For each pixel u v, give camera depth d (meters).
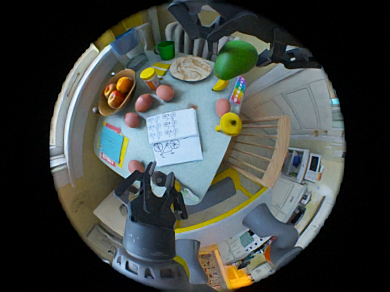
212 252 1.429
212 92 0.309
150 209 0.084
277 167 0.266
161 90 0.230
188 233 0.347
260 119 0.443
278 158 0.279
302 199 0.402
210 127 0.321
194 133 0.297
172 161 0.301
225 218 0.377
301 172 0.637
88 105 0.135
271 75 0.302
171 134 0.291
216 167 0.338
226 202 1.230
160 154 0.296
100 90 0.175
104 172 0.402
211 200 0.827
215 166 0.337
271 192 0.407
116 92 0.179
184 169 0.322
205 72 0.282
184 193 0.319
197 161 0.325
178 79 0.285
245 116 1.136
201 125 0.316
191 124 0.295
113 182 0.540
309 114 0.267
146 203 0.086
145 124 0.286
